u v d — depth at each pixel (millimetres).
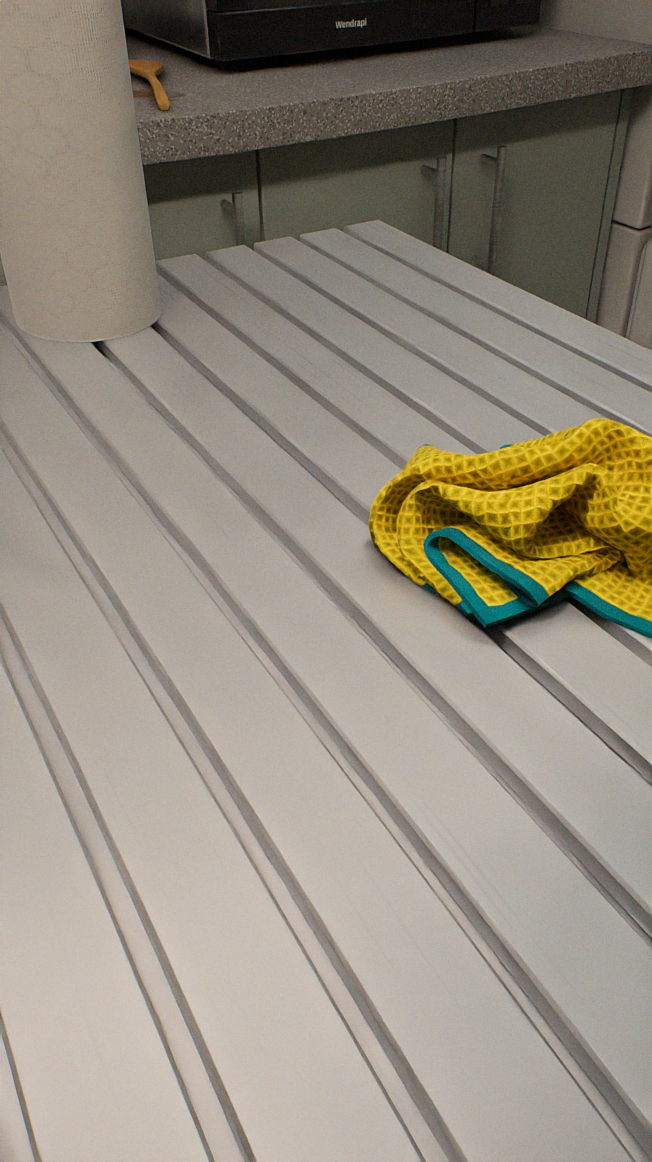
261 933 321
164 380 667
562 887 334
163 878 338
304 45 1215
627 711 402
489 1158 268
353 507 546
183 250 1116
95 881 338
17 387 658
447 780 372
